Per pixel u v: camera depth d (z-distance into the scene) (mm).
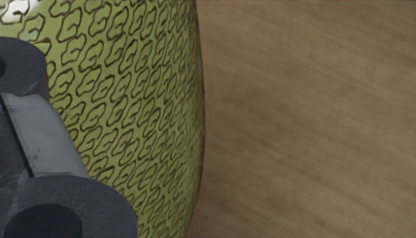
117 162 279
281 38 393
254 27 398
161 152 294
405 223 346
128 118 275
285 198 361
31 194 141
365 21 388
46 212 136
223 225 361
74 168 148
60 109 258
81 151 269
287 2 400
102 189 141
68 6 249
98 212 137
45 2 247
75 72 255
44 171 146
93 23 254
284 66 386
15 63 170
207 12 406
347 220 351
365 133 365
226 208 364
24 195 140
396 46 379
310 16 394
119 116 271
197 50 307
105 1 254
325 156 365
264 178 366
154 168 294
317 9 395
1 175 145
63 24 249
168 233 318
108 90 264
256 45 394
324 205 356
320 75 381
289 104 378
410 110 366
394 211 349
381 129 365
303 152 367
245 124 378
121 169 282
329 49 385
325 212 355
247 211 362
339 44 385
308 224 354
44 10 247
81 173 149
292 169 365
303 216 356
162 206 306
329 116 372
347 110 371
